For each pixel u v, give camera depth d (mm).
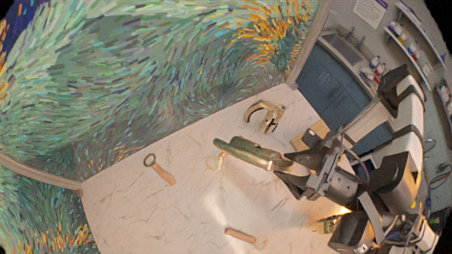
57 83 163
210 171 510
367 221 107
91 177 487
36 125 171
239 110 603
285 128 572
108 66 221
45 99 160
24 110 123
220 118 589
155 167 489
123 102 317
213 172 509
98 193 463
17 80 75
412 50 286
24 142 156
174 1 184
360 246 93
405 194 70
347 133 335
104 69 220
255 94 630
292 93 642
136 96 326
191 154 534
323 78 1106
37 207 184
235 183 493
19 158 154
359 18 710
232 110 603
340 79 941
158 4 176
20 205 108
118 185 482
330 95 1085
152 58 267
